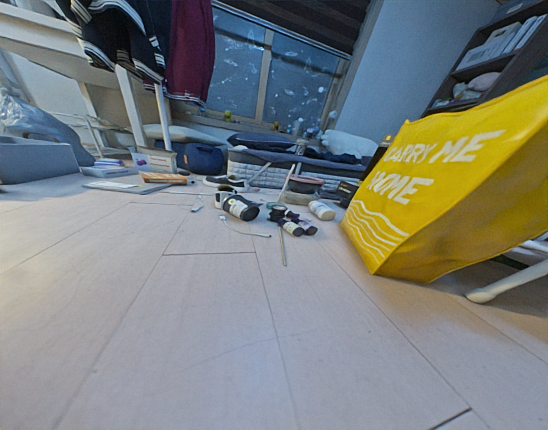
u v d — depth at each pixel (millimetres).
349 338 216
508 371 207
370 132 2040
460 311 292
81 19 561
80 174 727
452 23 1537
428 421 154
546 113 148
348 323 237
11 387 136
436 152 248
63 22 698
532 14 1367
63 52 767
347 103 1776
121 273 260
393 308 276
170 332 191
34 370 147
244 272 303
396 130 2099
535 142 160
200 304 230
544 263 259
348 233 509
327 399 158
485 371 203
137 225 400
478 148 191
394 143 383
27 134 667
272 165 966
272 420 140
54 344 166
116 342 175
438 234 262
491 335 254
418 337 233
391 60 1617
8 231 312
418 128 306
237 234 432
